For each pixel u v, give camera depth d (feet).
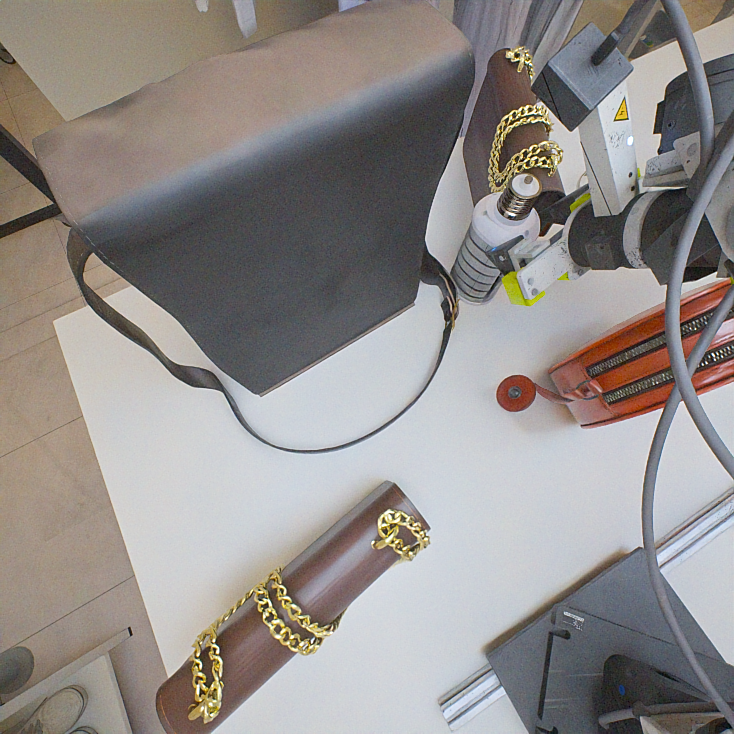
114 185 0.560
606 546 1.340
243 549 1.341
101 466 1.435
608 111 0.762
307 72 0.634
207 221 0.641
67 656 3.575
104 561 3.836
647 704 0.952
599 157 0.824
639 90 2.072
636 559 1.249
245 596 1.000
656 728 0.887
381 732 1.173
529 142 1.333
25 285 4.873
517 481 1.413
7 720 3.079
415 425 1.482
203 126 0.592
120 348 1.591
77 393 1.528
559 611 1.177
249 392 1.527
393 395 1.521
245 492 1.403
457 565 1.322
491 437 1.466
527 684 1.141
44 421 4.301
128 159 0.573
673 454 1.442
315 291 1.097
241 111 0.603
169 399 1.519
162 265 0.675
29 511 3.991
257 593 0.895
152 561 1.330
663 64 2.138
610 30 5.131
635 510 1.379
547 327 1.615
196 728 0.815
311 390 1.529
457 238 1.763
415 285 1.501
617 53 0.742
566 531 1.357
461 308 1.646
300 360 1.448
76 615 3.683
